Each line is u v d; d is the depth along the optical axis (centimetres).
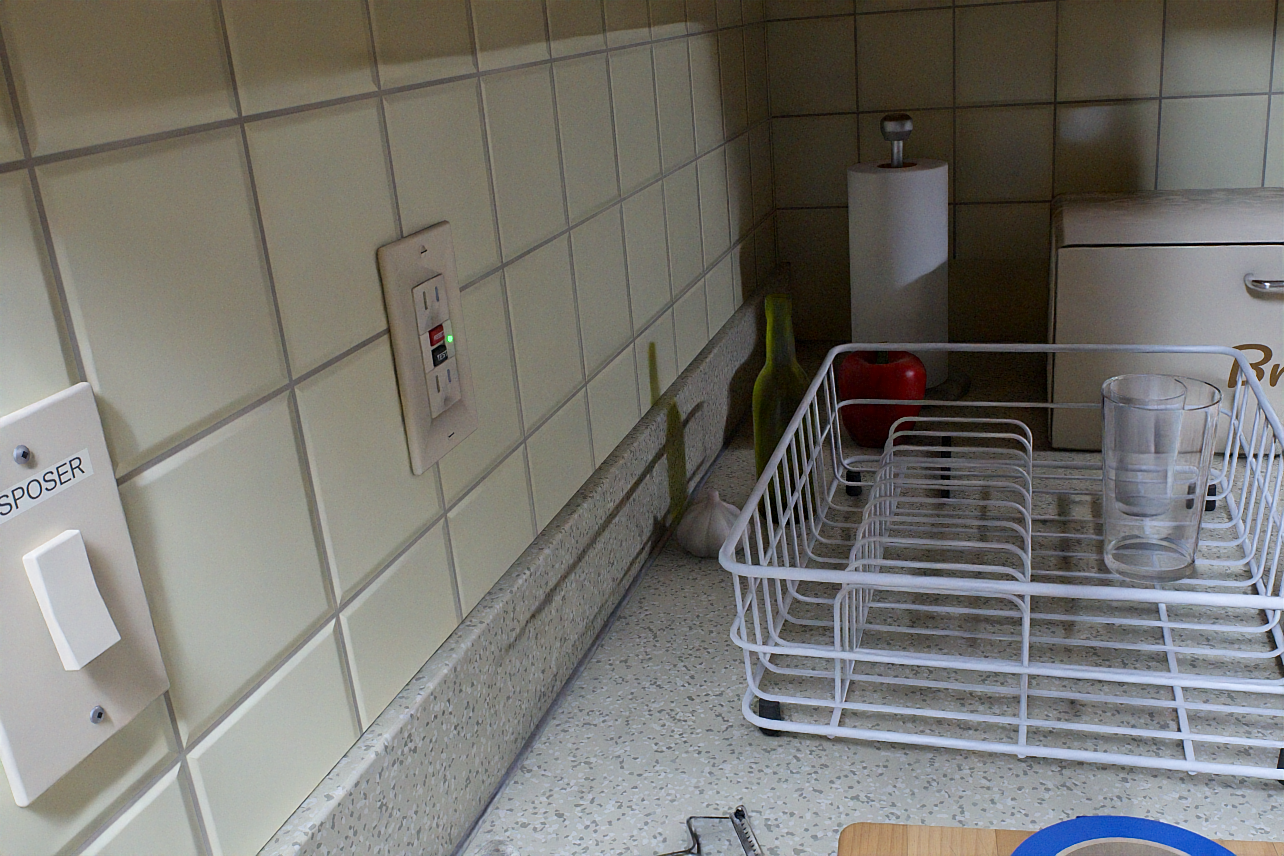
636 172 89.9
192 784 43.0
